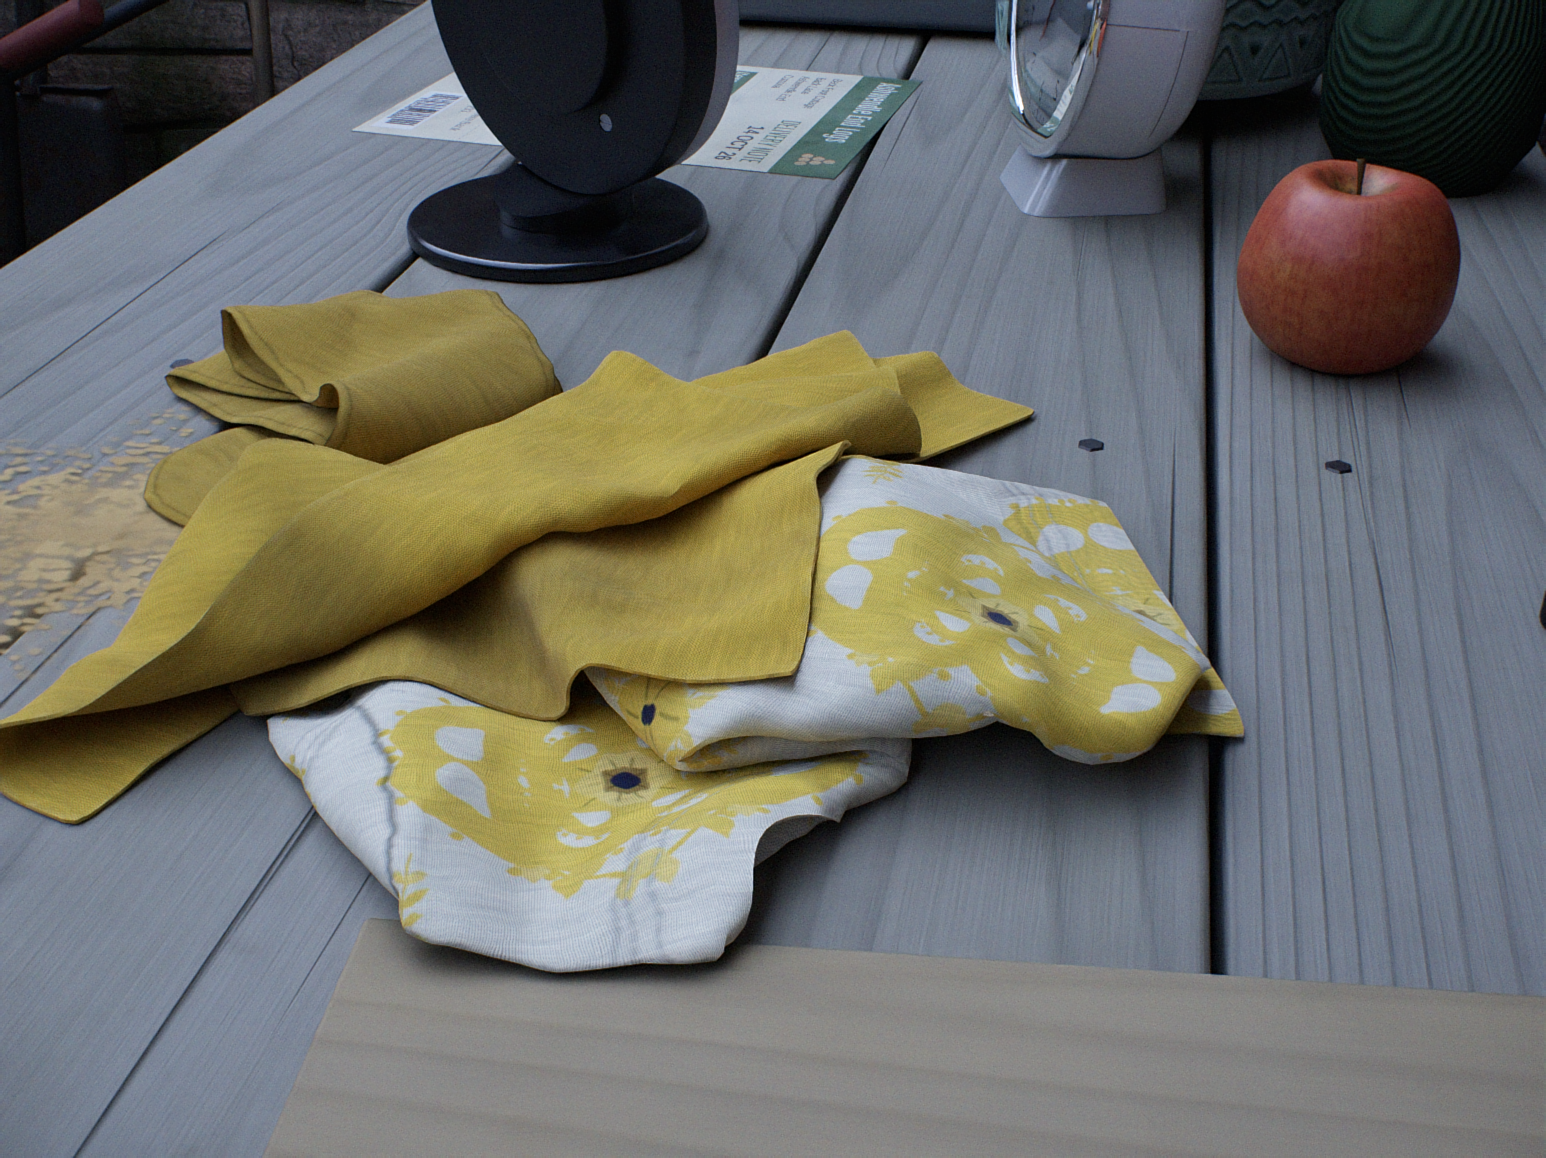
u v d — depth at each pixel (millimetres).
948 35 897
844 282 608
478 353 507
